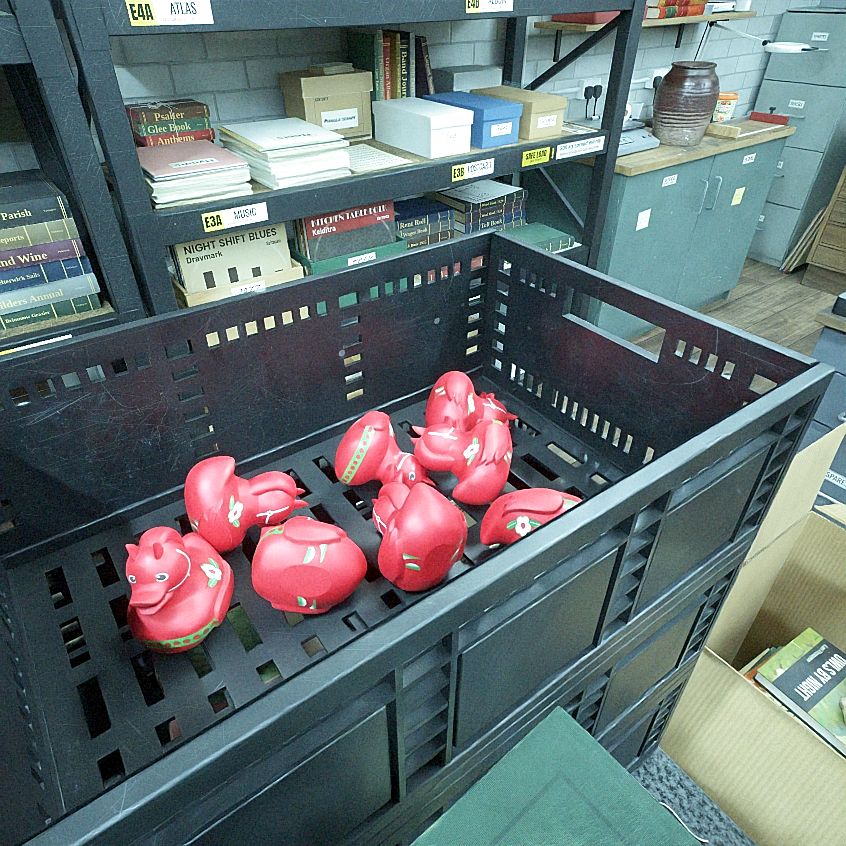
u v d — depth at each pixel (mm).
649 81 3073
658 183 2555
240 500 495
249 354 545
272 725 227
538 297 622
